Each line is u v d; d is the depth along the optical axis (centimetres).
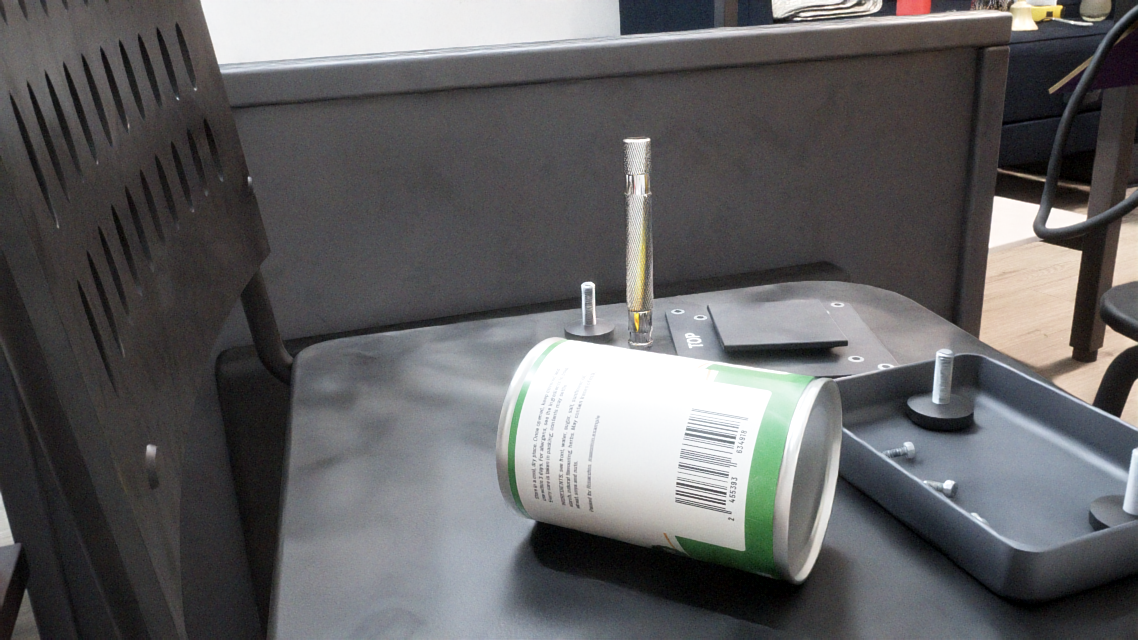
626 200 53.8
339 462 47.1
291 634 35.2
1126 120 151.3
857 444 41.7
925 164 93.6
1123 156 153.5
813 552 38.1
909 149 92.6
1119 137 151.9
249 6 290.3
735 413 34.6
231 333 78.5
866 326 59.7
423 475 45.6
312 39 301.8
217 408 80.0
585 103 81.5
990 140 93.7
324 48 304.4
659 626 34.8
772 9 294.1
